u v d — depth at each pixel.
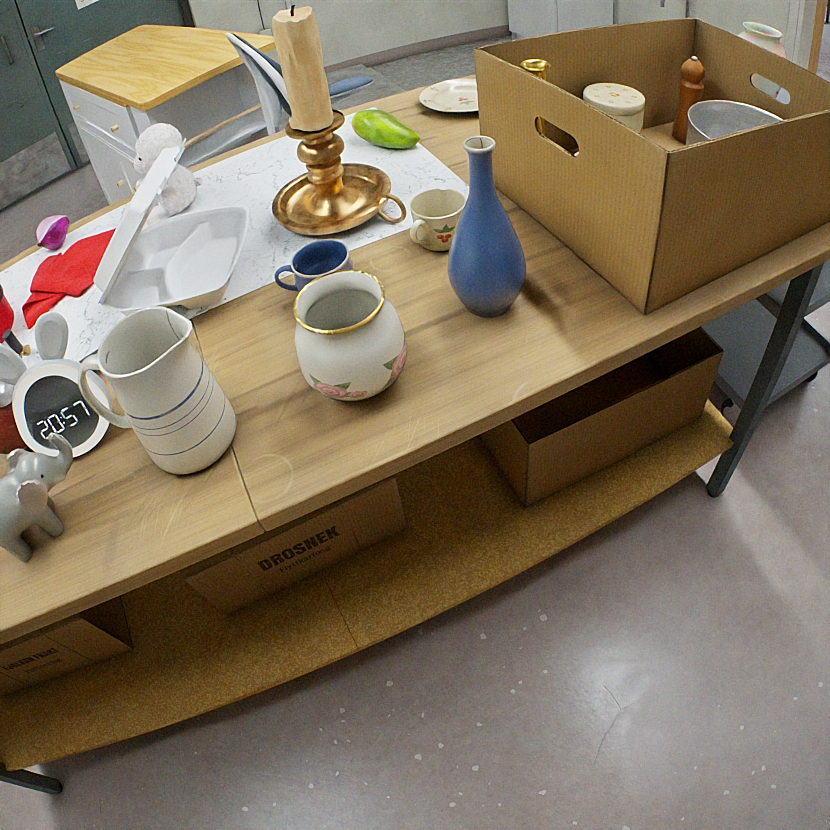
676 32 0.921
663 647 1.338
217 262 0.919
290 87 0.769
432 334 0.778
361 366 0.652
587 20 3.287
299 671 1.159
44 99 2.873
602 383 1.524
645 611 1.403
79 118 2.274
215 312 0.851
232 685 1.145
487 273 0.712
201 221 0.950
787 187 0.730
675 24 0.906
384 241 0.906
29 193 3.245
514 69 0.742
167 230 0.952
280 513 0.649
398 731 1.288
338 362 0.645
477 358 0.746
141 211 0.713
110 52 2.084
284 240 0.936
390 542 1.327
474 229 0.686
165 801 1.177
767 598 1.365
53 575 0.609
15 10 2.346
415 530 1.339
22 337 0.886
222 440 0.677
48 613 0.584
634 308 0.775
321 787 1.208
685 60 0.979
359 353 0.645
